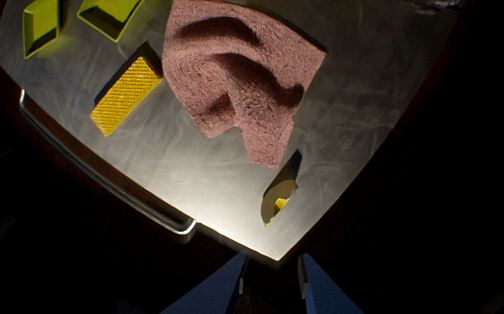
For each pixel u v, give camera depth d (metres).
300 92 0.252
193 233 1.391
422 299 2.083
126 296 1.478
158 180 0.287
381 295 1.850
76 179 1.219
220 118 0.246
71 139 1.129
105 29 0.204
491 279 1.781
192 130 0.269
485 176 1.474
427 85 1.159
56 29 0.187
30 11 0.173
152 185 0.289
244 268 0.098
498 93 1.195
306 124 0.275
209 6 0.217
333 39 0.242
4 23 0.172
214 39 0.215
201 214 0.308
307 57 0.244
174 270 1.505
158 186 0.290
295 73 0.249
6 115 1.001
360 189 1.363
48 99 0.235
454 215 1.575
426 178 1.388
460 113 1.236
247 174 0.292
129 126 0.261
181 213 1.336
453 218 1.587
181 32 0.219
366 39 0.243
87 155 1.172
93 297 1.662
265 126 0.240
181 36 0.218
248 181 0.295
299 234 0.330
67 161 1.173
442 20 0.231
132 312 1.389
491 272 1.852
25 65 0.210
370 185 1.359
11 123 1.029
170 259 1.465
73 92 0.237
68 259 1.470
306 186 0.303
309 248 1.495
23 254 1.474
